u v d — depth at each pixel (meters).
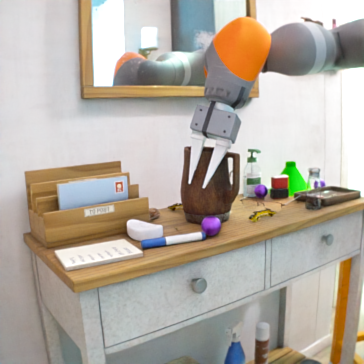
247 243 0.869
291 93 1.421
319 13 1.470
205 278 0.834
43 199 0.839
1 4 0.832
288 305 1.500
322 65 0.950
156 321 0.775
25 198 0.932
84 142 1.002
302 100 1.462
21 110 0.899
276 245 0.951
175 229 0.935
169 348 1.246
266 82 1.341
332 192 1.260
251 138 1.332
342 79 1.947
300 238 1.002
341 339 1.483
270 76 1.349
